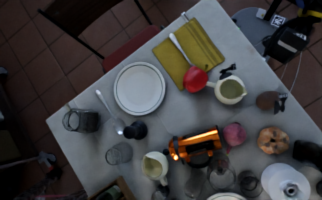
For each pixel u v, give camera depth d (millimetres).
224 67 746
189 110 764
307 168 679
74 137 853
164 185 706
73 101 861
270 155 703
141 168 714
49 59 1770
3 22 1886
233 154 727
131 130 693
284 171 623
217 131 668
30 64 1806
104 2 943
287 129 696
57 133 870
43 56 1783
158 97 776
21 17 1849
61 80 1737
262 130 698
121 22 1654
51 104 1747
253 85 724
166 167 701
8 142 1566
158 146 781
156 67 797
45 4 1804
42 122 1756
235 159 724
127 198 744
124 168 804
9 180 1796
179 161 763
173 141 707
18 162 1393
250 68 728
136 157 796
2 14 1892
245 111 725
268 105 660
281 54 527
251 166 713
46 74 1769
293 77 1386
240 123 727
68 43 1741
